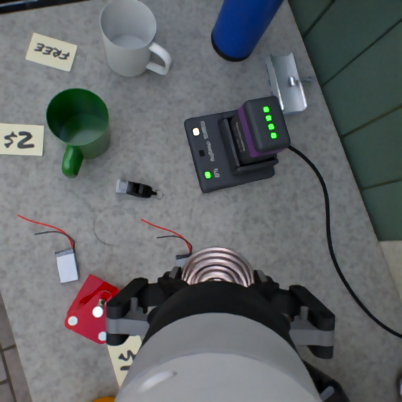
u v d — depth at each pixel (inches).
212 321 4.62
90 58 19.89
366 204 22.63
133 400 3.41
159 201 19.51
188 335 4.31
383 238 22.09
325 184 21.86
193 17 21.65
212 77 21.32
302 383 3.81
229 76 21.57
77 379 17.34
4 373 43.99
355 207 22.07
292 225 20.98
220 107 21.13
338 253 21.35
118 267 18.53
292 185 21.37
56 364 17.24
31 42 19.19
